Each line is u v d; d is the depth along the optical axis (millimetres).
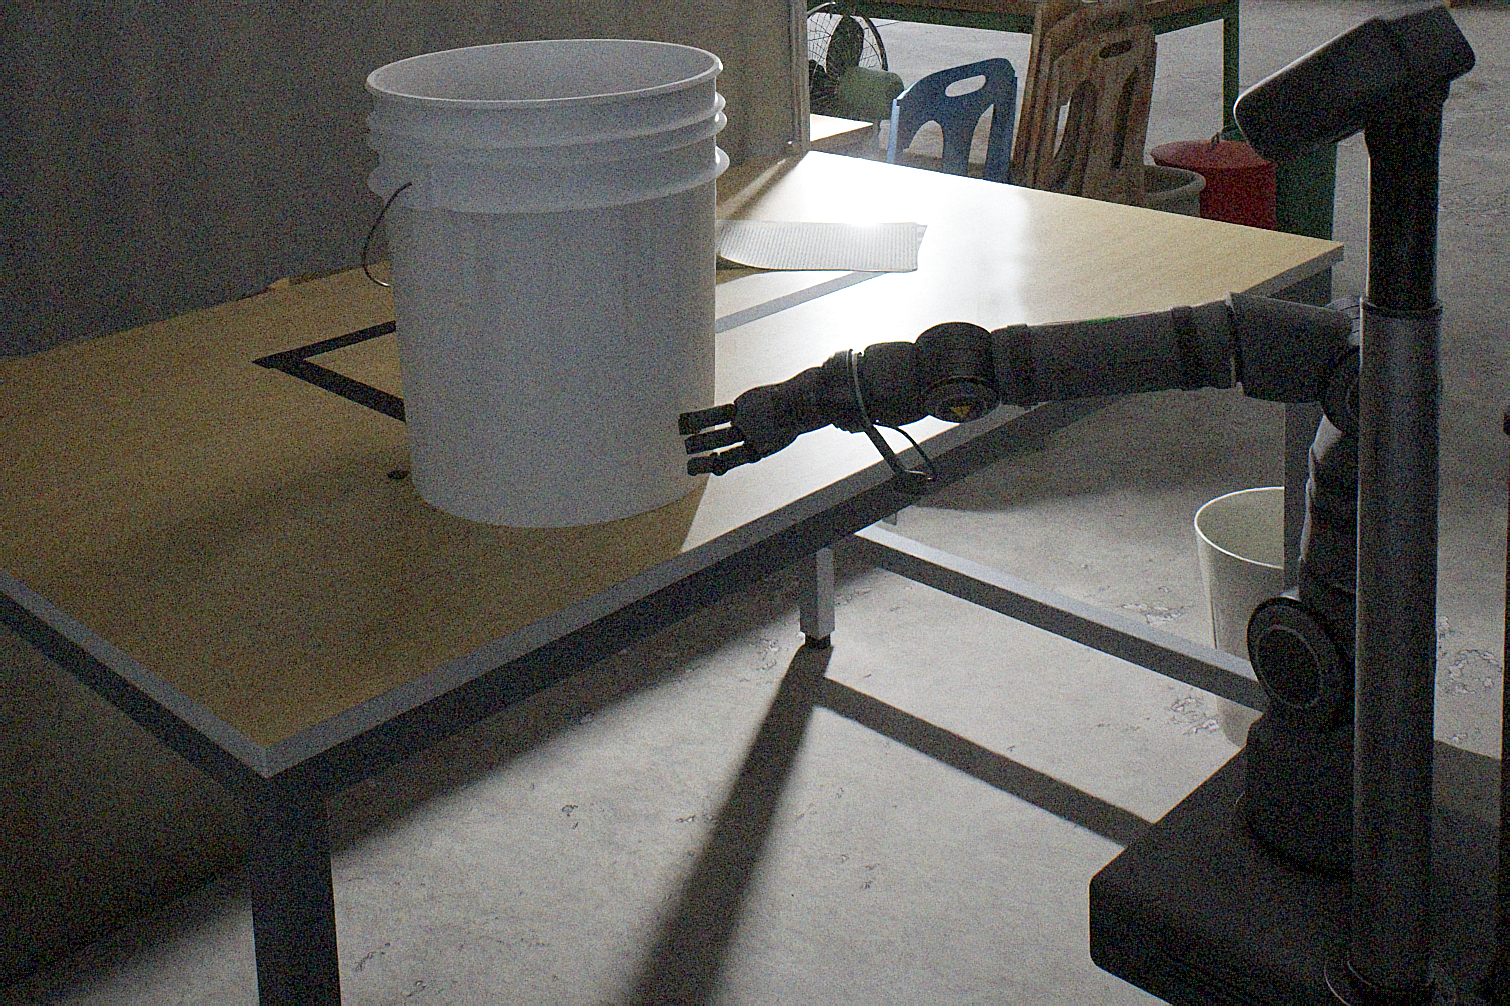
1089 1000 2036
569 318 1432
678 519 1468
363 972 2129
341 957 2158
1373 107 1161
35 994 2111
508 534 1452
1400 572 1226
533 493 1457
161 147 2062
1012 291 2043
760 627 2934
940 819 2391
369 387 1806
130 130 2015
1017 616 2551
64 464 1635
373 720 1207
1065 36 3612
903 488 1419
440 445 1487
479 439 1461
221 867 2320
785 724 2639
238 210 2122
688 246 1485
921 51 8382
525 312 1430
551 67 1691
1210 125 6564
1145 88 3857
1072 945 2130
